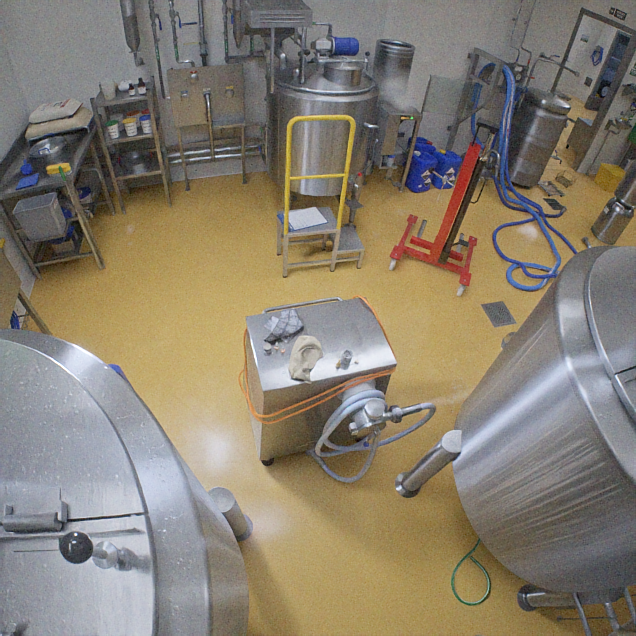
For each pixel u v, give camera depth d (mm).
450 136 4054
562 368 902
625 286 986
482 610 1643
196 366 2512
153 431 703
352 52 2538
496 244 3438
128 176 3192
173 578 535
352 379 1567
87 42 2551
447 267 3108
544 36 3157
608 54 6762
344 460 2172
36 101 2801
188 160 3673
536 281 3210
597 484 782
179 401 2349
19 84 2617
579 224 3912
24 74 2569
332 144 2539
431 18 2965
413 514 1982
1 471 569
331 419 1633
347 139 2536
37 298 2811
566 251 3544
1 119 2393
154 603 475
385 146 2492
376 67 2961
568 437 867
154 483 630
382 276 3110
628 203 3270
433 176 4012
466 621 1613
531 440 1021
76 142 2677
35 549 493
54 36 2412
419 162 3661
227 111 3195
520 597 1665
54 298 2818
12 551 489
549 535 991
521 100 3535
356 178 2892
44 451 603
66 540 389
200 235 3329
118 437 635
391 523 1951
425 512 1989
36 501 543
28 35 2322
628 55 3347
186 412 2306
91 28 2467
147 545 528
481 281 3152
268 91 2467
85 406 665
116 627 445
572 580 1027
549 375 959
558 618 1572
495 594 1692
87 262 3081
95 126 2877
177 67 2965
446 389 2488
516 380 1150
